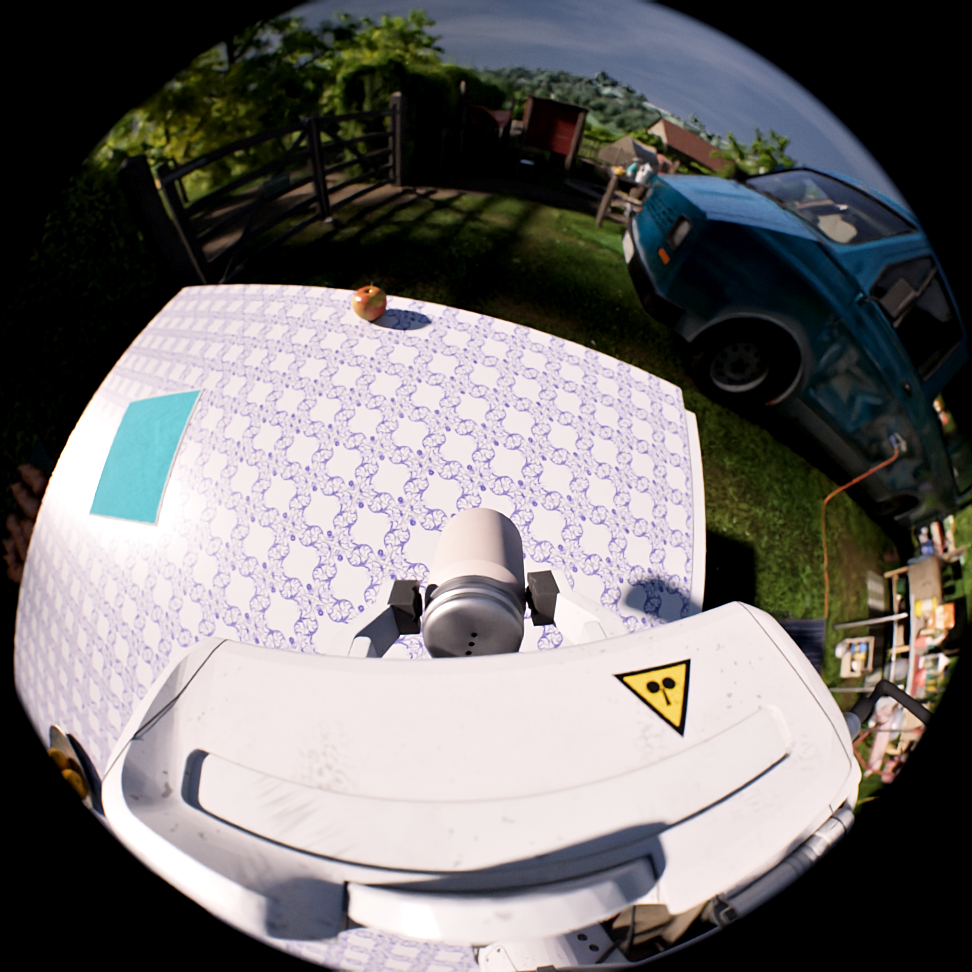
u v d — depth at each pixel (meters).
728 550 1.175
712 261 0.917
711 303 1.090
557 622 0.108
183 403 0.351
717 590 1.112
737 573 1.158
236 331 0.424
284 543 0.302
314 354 0.414
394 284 1.650
